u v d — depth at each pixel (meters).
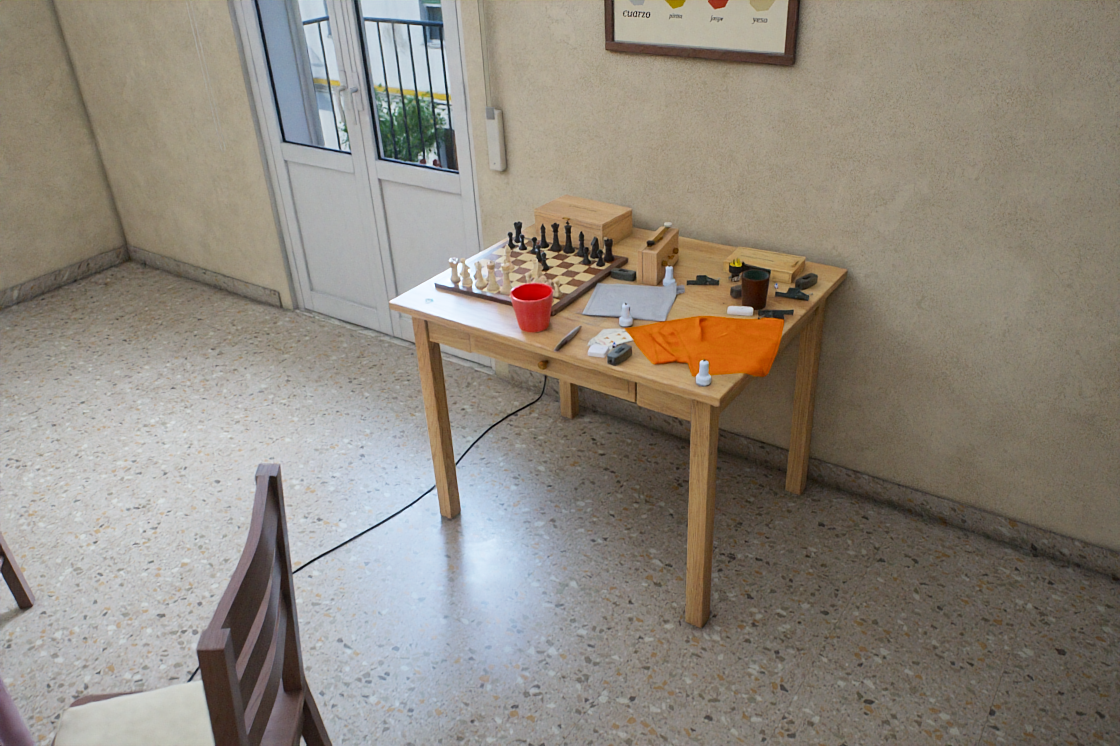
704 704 2.195
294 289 4.200
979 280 2.366
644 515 2.824
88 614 2.558
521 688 2.262
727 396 2.015
